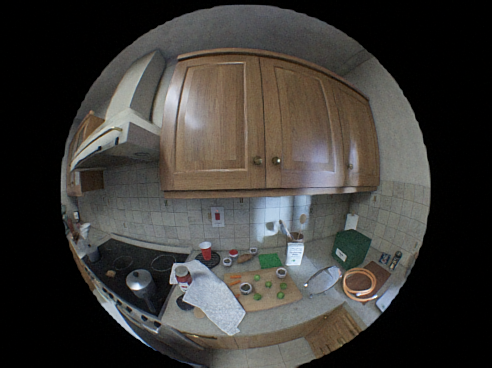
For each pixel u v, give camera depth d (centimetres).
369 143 50.2
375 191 59.7
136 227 73.3
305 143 46.2
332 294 33.8
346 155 48.9
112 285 22.0
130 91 38.1
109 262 37.2
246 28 33.0
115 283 25.2
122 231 72.0
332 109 45.3
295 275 53.7
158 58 41.8
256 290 44.5
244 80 40.8
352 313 17.3
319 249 74.3
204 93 39.7
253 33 38.9
